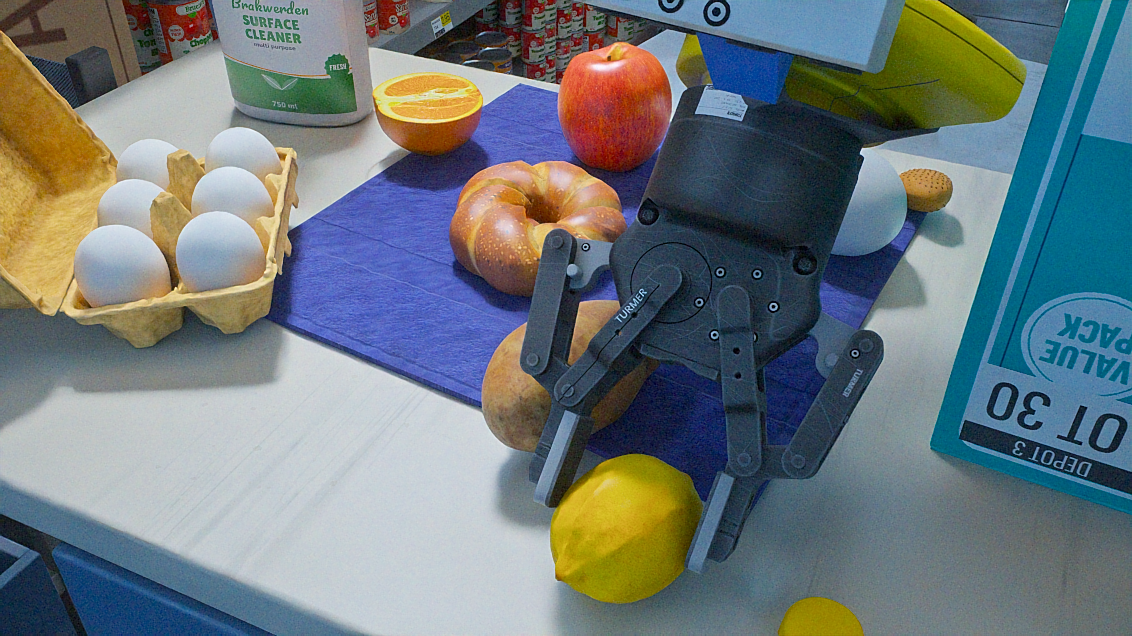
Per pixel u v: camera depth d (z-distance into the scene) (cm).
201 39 135.3
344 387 50.1
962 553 41.9
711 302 37.6
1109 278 38.7
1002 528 43.1
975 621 39.2
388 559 41.4
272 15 68.3
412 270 57.7
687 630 38.8
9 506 46.0
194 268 49.6
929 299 56.5
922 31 30.5
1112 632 38.9
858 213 54.9
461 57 213.7
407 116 64.9
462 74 81.2
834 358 35.8
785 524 43.1
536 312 39.5
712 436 46.8
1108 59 34.7
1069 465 43.7
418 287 56.3
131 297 49.9
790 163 35.2
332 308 54.7
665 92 63.9
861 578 40.8
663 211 38.7
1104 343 40.1
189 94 77.7
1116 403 41.1
